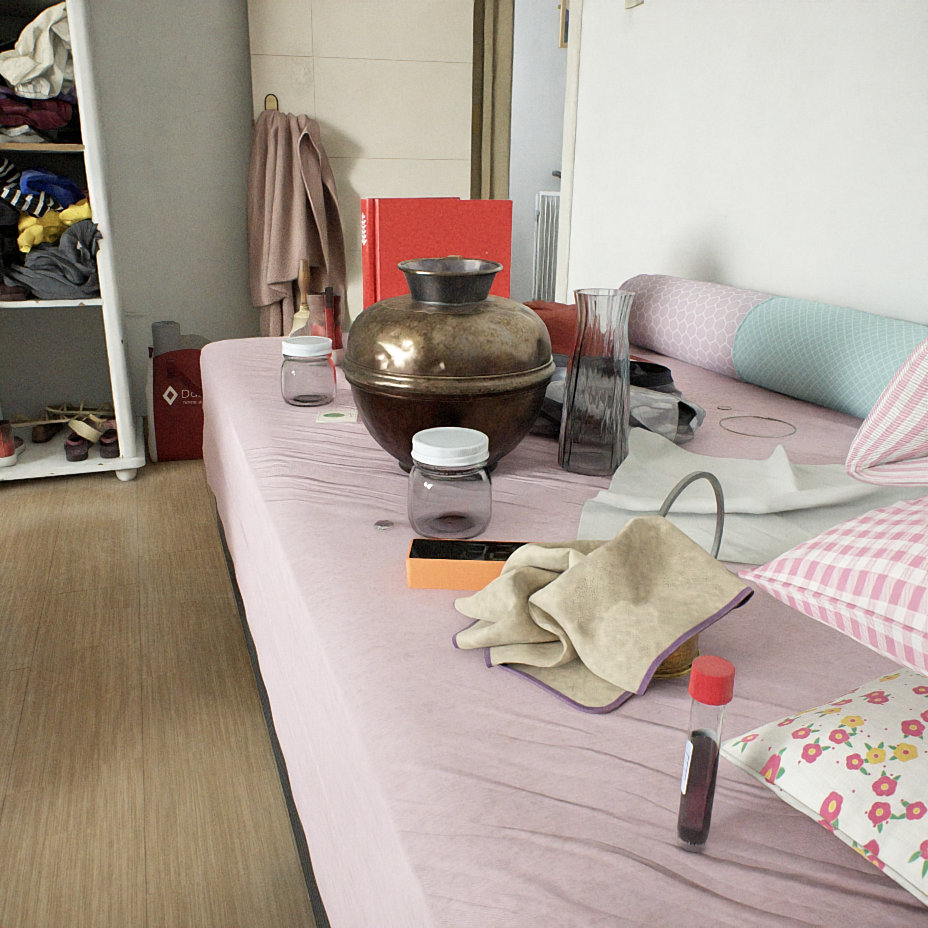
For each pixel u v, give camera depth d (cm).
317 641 64.6
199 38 268.6
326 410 120.5
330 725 60.5
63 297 232.5
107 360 285.7
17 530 219.4
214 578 195.2
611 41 199.5
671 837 44.2
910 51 124.6
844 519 85.9
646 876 41.5
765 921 39.2
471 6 270.2
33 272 229.1
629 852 42.9
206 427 168.4
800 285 150.0
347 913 61.7
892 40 127.3
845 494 85.3
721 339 141.3
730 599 58.4
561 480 95.8
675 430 106.3
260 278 279.1
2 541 212.8
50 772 131.7
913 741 40.2
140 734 140.9
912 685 43.6
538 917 39.2
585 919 39.1
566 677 57.4
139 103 268.4
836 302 142.6
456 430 82.0
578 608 57.5
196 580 194.1
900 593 36.4
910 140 126.1
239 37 272.3
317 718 65.9
